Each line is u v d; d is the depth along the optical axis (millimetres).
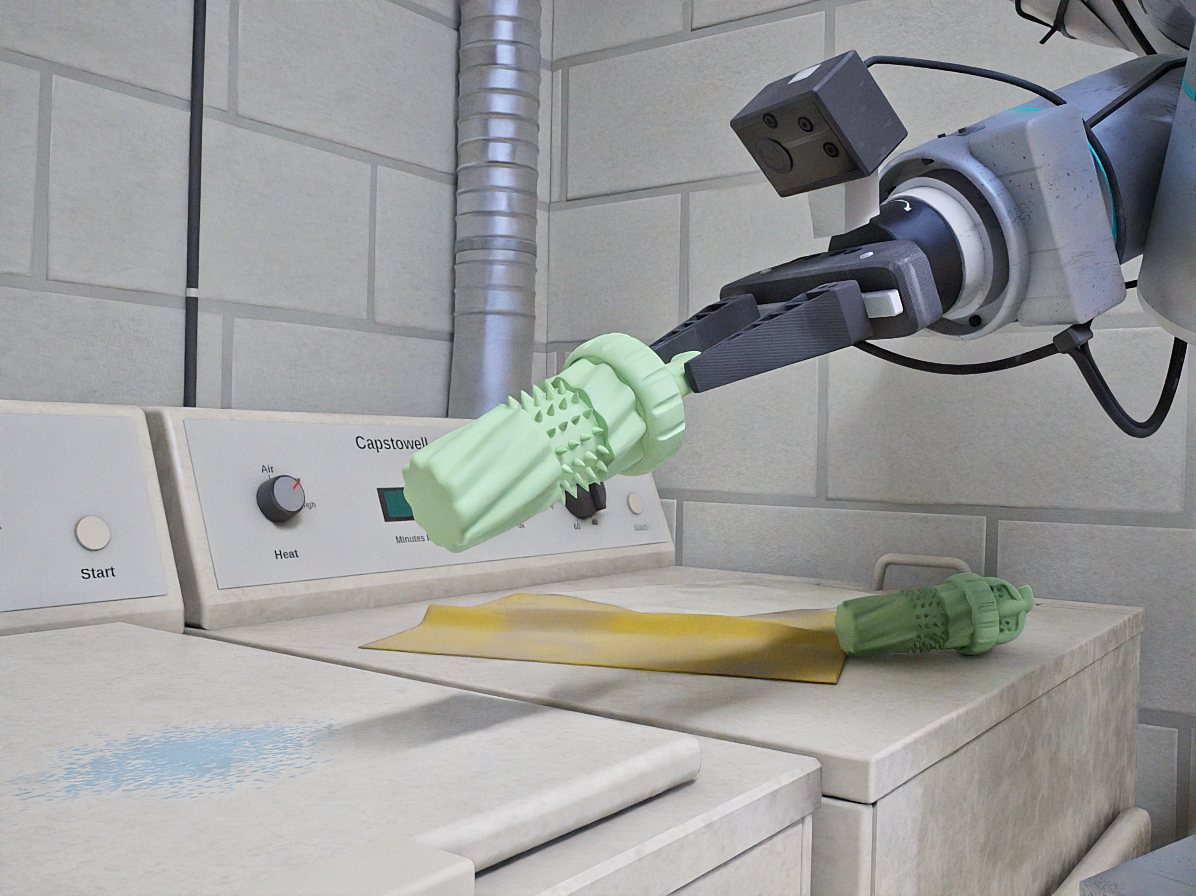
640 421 446
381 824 375
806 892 542
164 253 1110
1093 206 505
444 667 751
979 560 1229
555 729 506
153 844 350
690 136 1455
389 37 1346
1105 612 1059
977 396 1232
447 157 1429
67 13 1023
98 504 830
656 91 1487
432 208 1410
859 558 1312
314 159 1260
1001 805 727
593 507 1271
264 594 918
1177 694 1110
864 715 635
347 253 1301
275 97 1213
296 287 1242
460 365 1381
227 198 1168
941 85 1260
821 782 546
